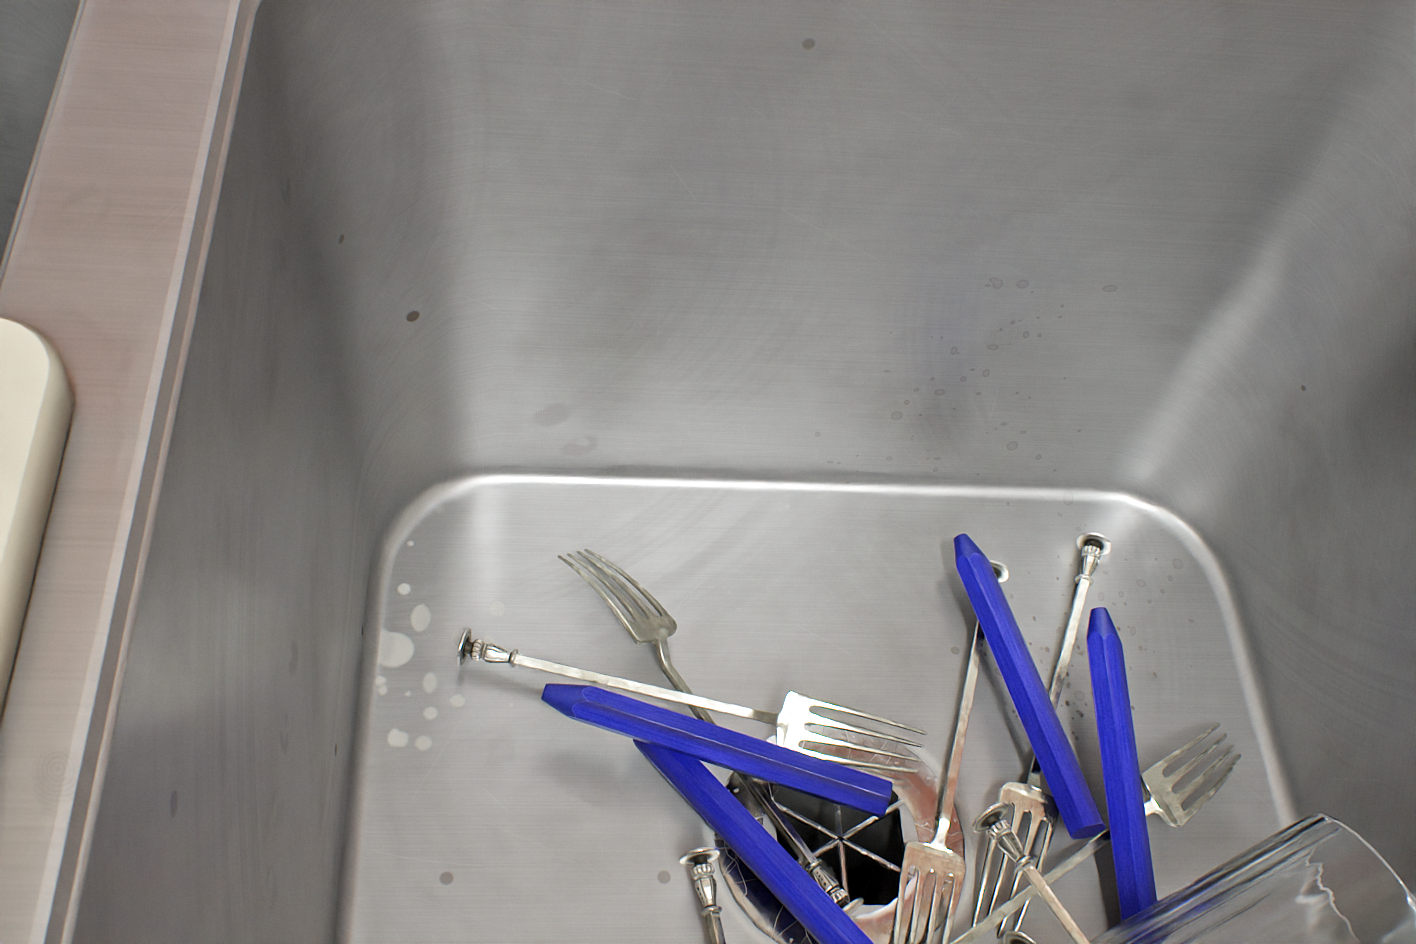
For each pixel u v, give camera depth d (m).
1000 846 0.468
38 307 0.294
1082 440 0.575
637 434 0.559
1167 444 0.574
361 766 0.499
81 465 0.274
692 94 0.437
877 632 0.552
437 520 0.559
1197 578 0.582
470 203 0.465
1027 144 0.458
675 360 0.528
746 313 0.511
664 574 0.557
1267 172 0.472
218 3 0.351
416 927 0.472
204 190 0.318
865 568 0.568
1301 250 0.493
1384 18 0.427
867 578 0.565
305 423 0.418
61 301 0.295
